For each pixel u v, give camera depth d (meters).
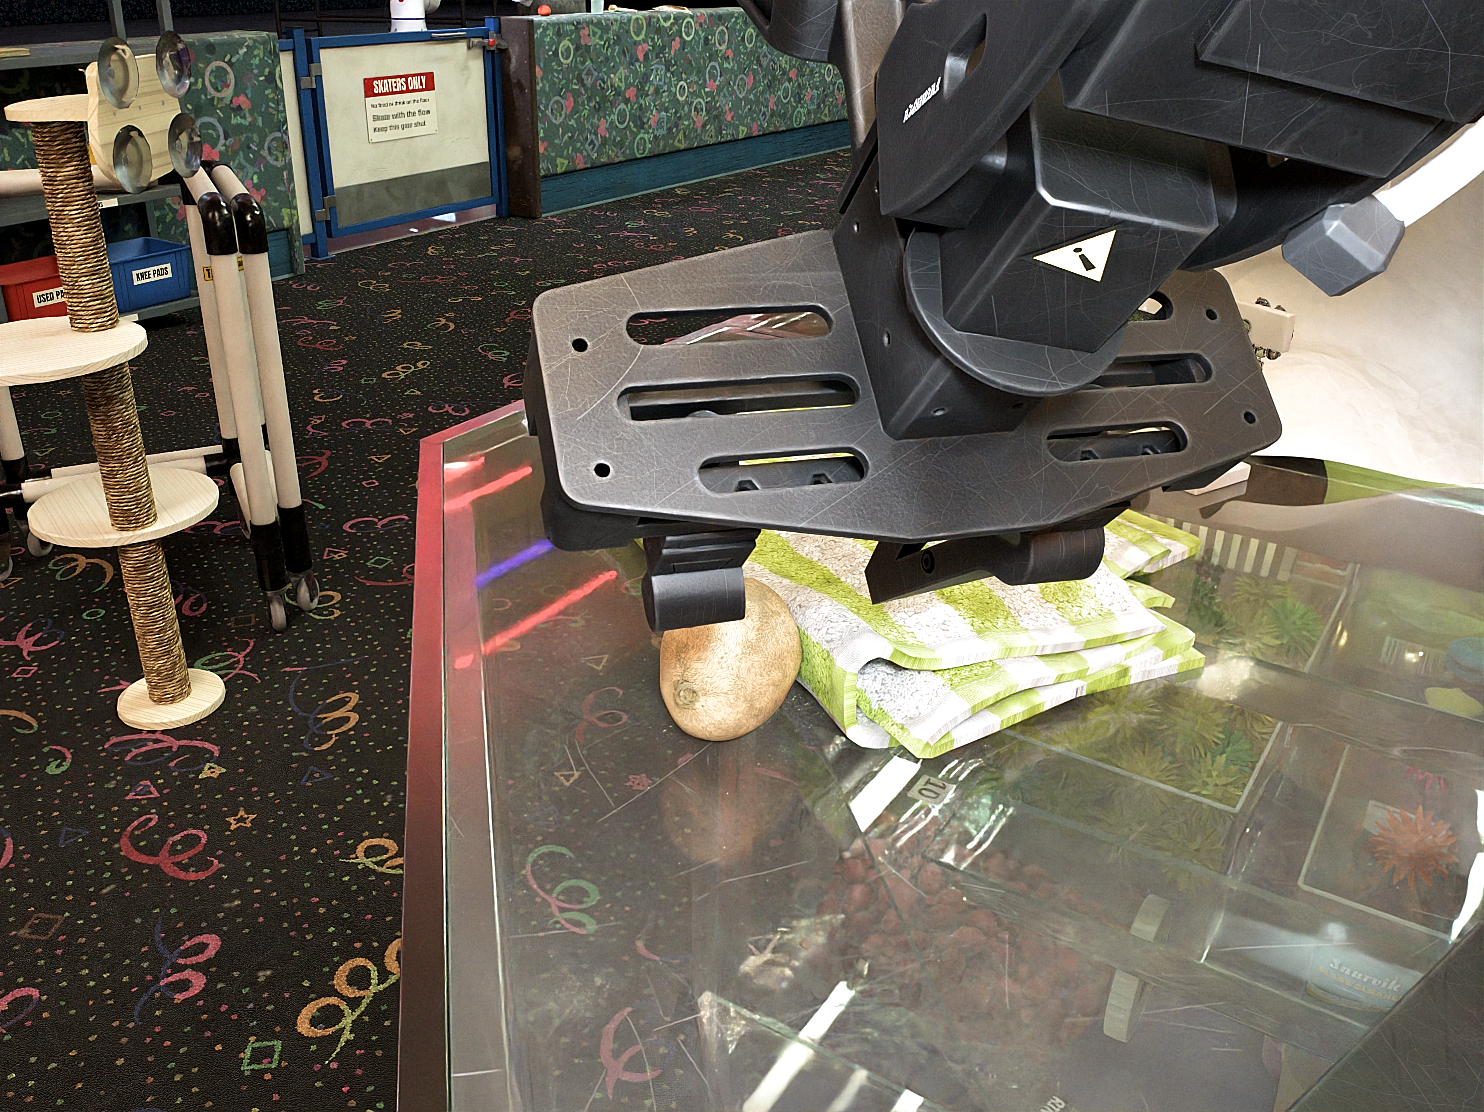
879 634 0.383
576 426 0.216
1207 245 0.198
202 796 1.908
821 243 0.244
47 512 2.020
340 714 2.122
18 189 2.268
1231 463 0.264
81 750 2.006
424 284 4.794
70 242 1.761
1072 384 0.203
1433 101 0.139
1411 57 0.133
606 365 0.222
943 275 0.203
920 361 0.214
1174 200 0.176
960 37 0.168
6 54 3.511
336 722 2.100
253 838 1.822
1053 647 0.405
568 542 0.229
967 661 0.390
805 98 7.718
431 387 3.686
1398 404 0.619
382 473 3.085
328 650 2.312
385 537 2.755
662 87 6.499
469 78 5.613
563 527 0.224
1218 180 0.191
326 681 2.215
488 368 3.860
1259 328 0.549
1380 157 0.151
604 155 6.248
